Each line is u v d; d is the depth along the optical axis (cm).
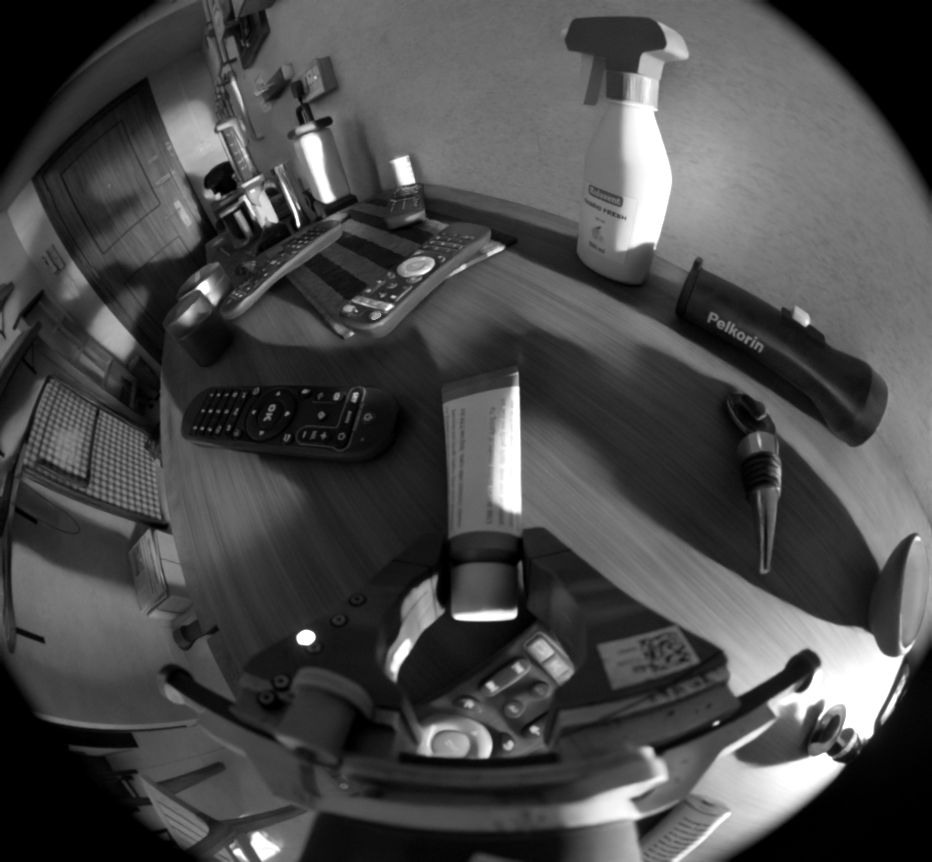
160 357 172.2
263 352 23.2
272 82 39.6
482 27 14.6
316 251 30.9
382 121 36.8
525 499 14.4
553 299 21.9
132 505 93.7
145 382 156.1
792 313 12.1
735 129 10.0
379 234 31.5
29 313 47.5
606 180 16.3
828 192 6.9
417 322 22.1
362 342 21.8
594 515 13.5
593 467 14.7
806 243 11.4
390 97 31.1
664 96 12.0
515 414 15.1
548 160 25.6
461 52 19.0
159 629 72.8
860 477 10.0
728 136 10.9
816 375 11.6
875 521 7.9
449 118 29.0
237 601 12.6
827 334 13.5
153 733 42.7
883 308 7.1
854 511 9.2
